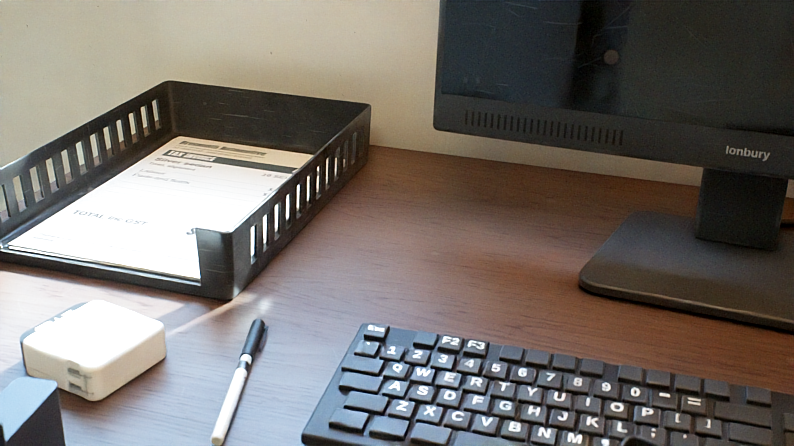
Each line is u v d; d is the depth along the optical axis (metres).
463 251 0.916
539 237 0.944
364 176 1.076
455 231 0.954
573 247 0.925
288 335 0.781
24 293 0.839
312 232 0.949
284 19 1.143
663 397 0.673
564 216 0.987
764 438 0.638
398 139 1.155
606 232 0.955
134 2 1.197
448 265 0.890
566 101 0.861
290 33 1.147
